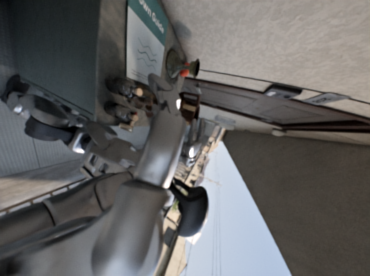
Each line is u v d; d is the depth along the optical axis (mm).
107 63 197
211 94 947
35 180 715
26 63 382
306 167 1101
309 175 1033
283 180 1334
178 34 342
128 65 232
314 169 1008
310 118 683
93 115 217
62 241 50
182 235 209
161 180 78
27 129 277
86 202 128
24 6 304
